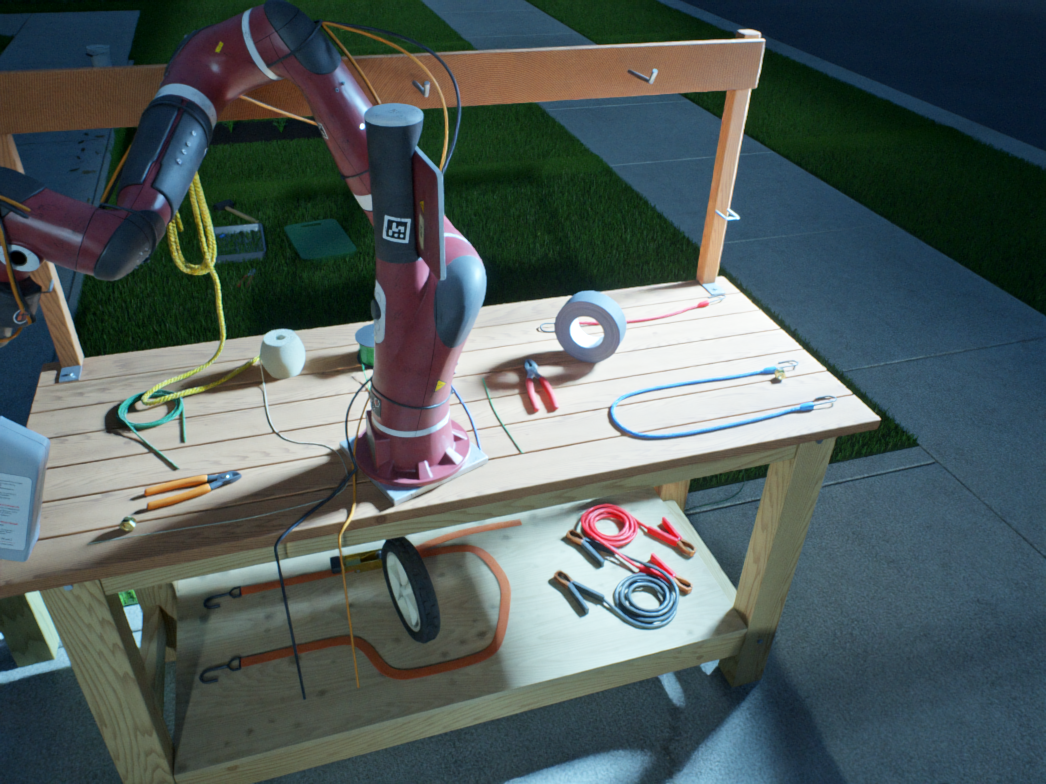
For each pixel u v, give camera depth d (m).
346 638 1.971
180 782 1.712
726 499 2.771
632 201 4.864
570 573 2.166
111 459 1.502
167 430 1.569
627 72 1.721
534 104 6.410
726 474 2.881
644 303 2.034
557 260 4.207
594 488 1.603
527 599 2.090
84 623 1.398
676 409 1.674
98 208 1.042
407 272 1.274
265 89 1.528
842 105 6.660
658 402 1.692
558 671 1.918
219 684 1.863
